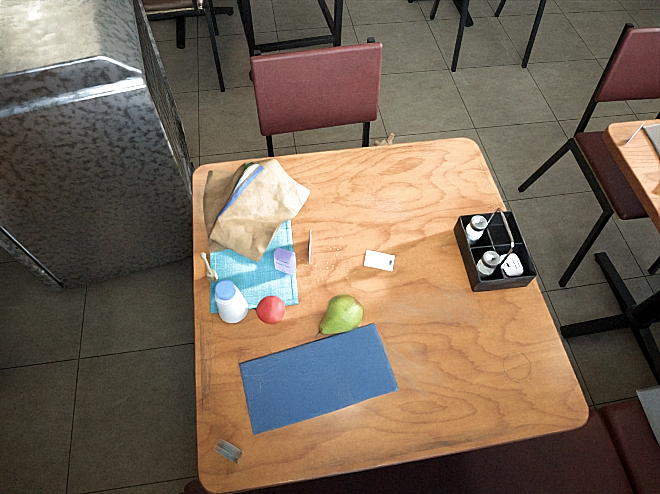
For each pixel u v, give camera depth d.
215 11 2.670
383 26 2.699
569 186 2.118
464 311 0.975
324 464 0.816
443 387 0.892
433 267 1.028
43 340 1.676
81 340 1.681
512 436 0.848
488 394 0.887
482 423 0.859
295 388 0.881
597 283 1.862
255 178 1.055
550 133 2.289
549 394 0.890
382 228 1.077
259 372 0.894
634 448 1.117
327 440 0.837
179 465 1.478
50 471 1.454
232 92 2.374
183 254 1.794
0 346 1.658
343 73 1.322
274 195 1.086
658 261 1.834
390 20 2.731
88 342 1.678
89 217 1.446
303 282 1.000
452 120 2.313
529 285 1.011
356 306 0.901
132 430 1.528
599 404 1.612
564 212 2.041
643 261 1.921
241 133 2.228
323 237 1.060
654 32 1.375
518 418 0.865
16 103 1.058
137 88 1.119
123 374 1.623
